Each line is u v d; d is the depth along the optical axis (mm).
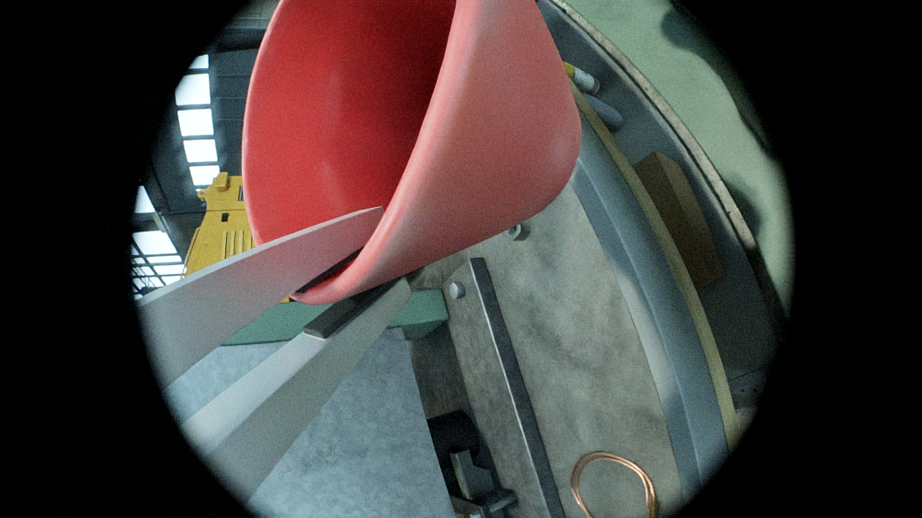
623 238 189
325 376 63
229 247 2752
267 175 96
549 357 325
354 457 310
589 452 272
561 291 310
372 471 310
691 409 147
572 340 298
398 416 360
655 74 296
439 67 126
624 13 310
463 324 428
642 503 209
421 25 100
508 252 379
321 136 111
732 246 634
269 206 94
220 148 3993
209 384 264
